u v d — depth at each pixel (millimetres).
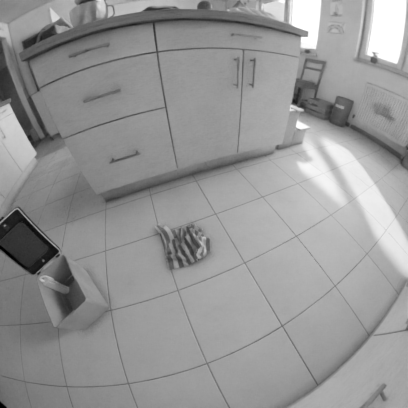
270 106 866
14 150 1038
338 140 1485
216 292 580
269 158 1205
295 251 677
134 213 874
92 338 425
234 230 778
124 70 490
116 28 362
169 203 918
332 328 424
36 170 1369
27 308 443
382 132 1350
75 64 387
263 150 1195
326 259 631
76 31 291
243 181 1025
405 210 764
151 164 846
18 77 1327
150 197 958
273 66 686
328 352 364
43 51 284
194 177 1070
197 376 363
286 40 589
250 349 423
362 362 211
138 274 633
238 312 521
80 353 371
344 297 498
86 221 839
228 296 566
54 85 396
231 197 931
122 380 329
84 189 1049
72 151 607
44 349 336
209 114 776
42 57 300
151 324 492
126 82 526
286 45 610
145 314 517
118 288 585
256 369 370
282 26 507
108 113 580
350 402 111
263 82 741
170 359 404
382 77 1080
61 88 419
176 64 551
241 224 800
